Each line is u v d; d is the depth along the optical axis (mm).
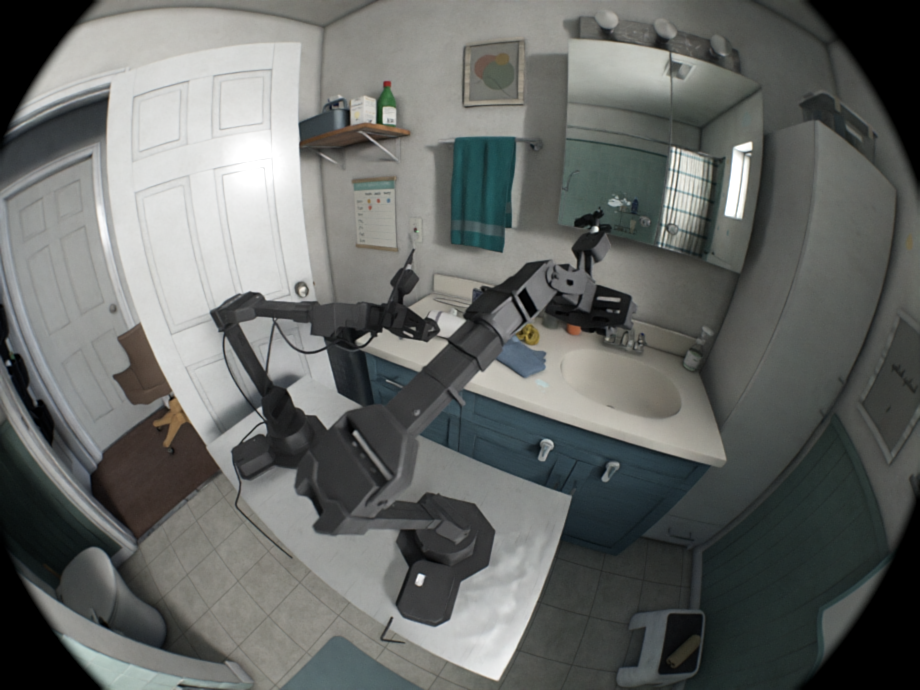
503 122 883
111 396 1118
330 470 244
